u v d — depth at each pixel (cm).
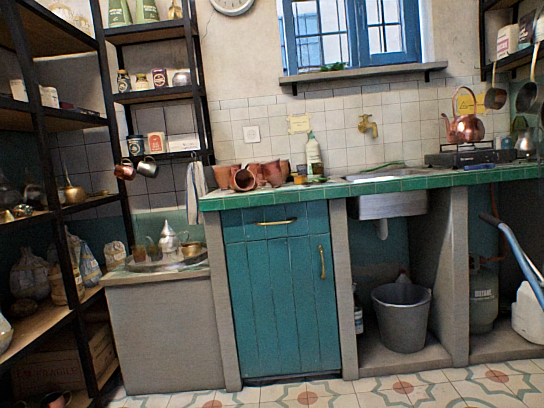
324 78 175.7
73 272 133.3
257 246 143.8
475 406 129.2
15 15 117.6
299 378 158.2
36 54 172.1
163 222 194.2
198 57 181.0
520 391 134.9
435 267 162.6
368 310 202.8
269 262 145.0
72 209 137.5
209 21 178.8
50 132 179.8
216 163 189.6
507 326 171.4
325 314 148.4
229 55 181.4
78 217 193.4
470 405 129.9
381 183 136.8
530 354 152.4
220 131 185.9
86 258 156.0
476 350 155.2
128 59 181.2
